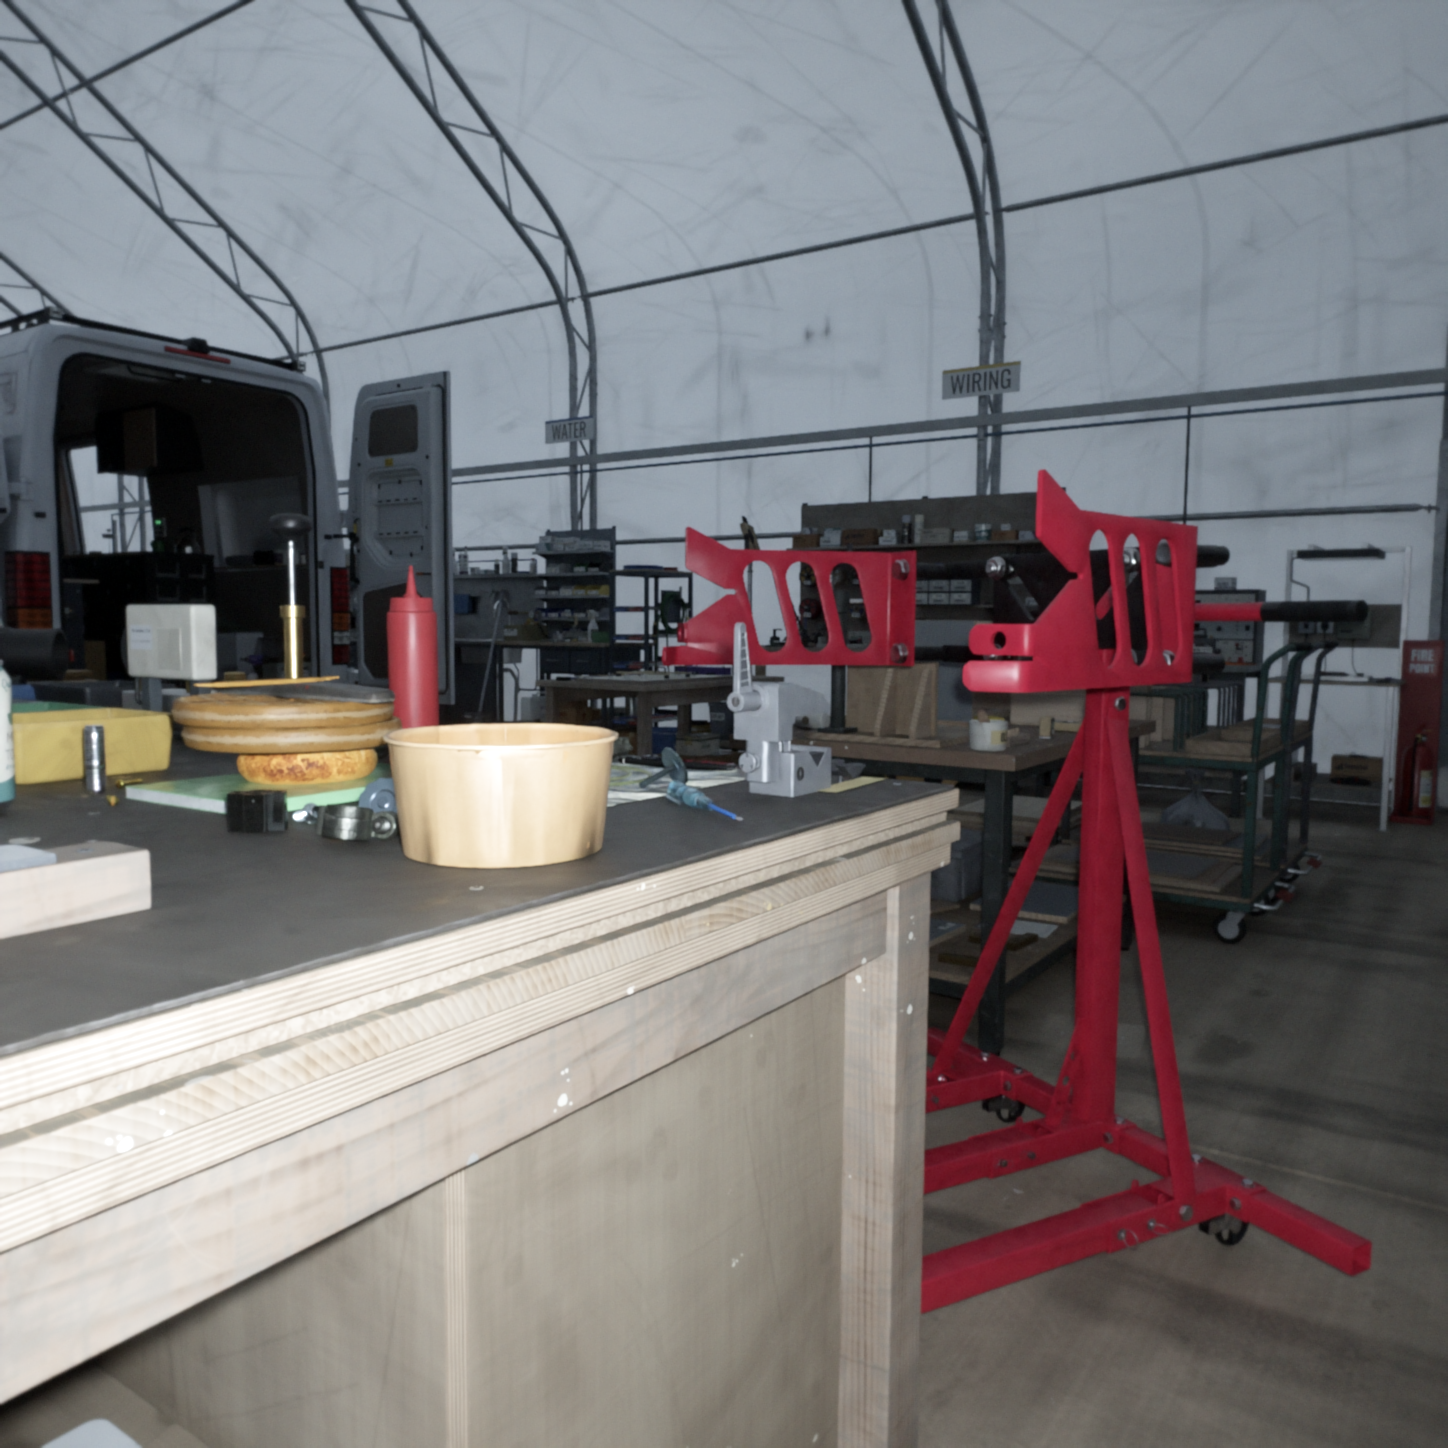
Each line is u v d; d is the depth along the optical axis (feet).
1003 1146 6.810
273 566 25.517
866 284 28.318
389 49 26.833
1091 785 7.035
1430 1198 7.093
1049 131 24.600
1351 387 21.612
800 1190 3.289
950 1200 7.025
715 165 28.528
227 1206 1.643
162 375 23.425
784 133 27.092
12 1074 1.311
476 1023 1.916
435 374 22.344
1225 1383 5.346
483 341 35.806
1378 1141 7.874
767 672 30.781
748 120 27.115
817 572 7.586
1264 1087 8.783
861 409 28.680
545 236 32.523
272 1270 2.501
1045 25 22.906
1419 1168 7.485
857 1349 3.507
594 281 32.681
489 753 2.217
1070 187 25.032
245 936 1.768
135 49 31.544
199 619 4.496
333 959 1.671
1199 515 23.955
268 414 24.506
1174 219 24.157
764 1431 3.195
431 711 4.131
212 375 22.024
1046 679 4.691
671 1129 2.755
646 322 32.225
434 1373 2.209
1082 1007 7.161
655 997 2.450
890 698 9.884
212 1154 1.533
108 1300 1.508
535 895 2.046
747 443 29.334
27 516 19.311
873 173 26.985
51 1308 1.448
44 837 2.553
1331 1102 8.514
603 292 32.012
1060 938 10.644
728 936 2.526
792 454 29.900
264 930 1.803
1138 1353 5.561
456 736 2.635
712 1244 2.928
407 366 37.945
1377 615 21.447
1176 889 12.917
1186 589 5.488
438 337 36.799
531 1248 2.372
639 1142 2.654
